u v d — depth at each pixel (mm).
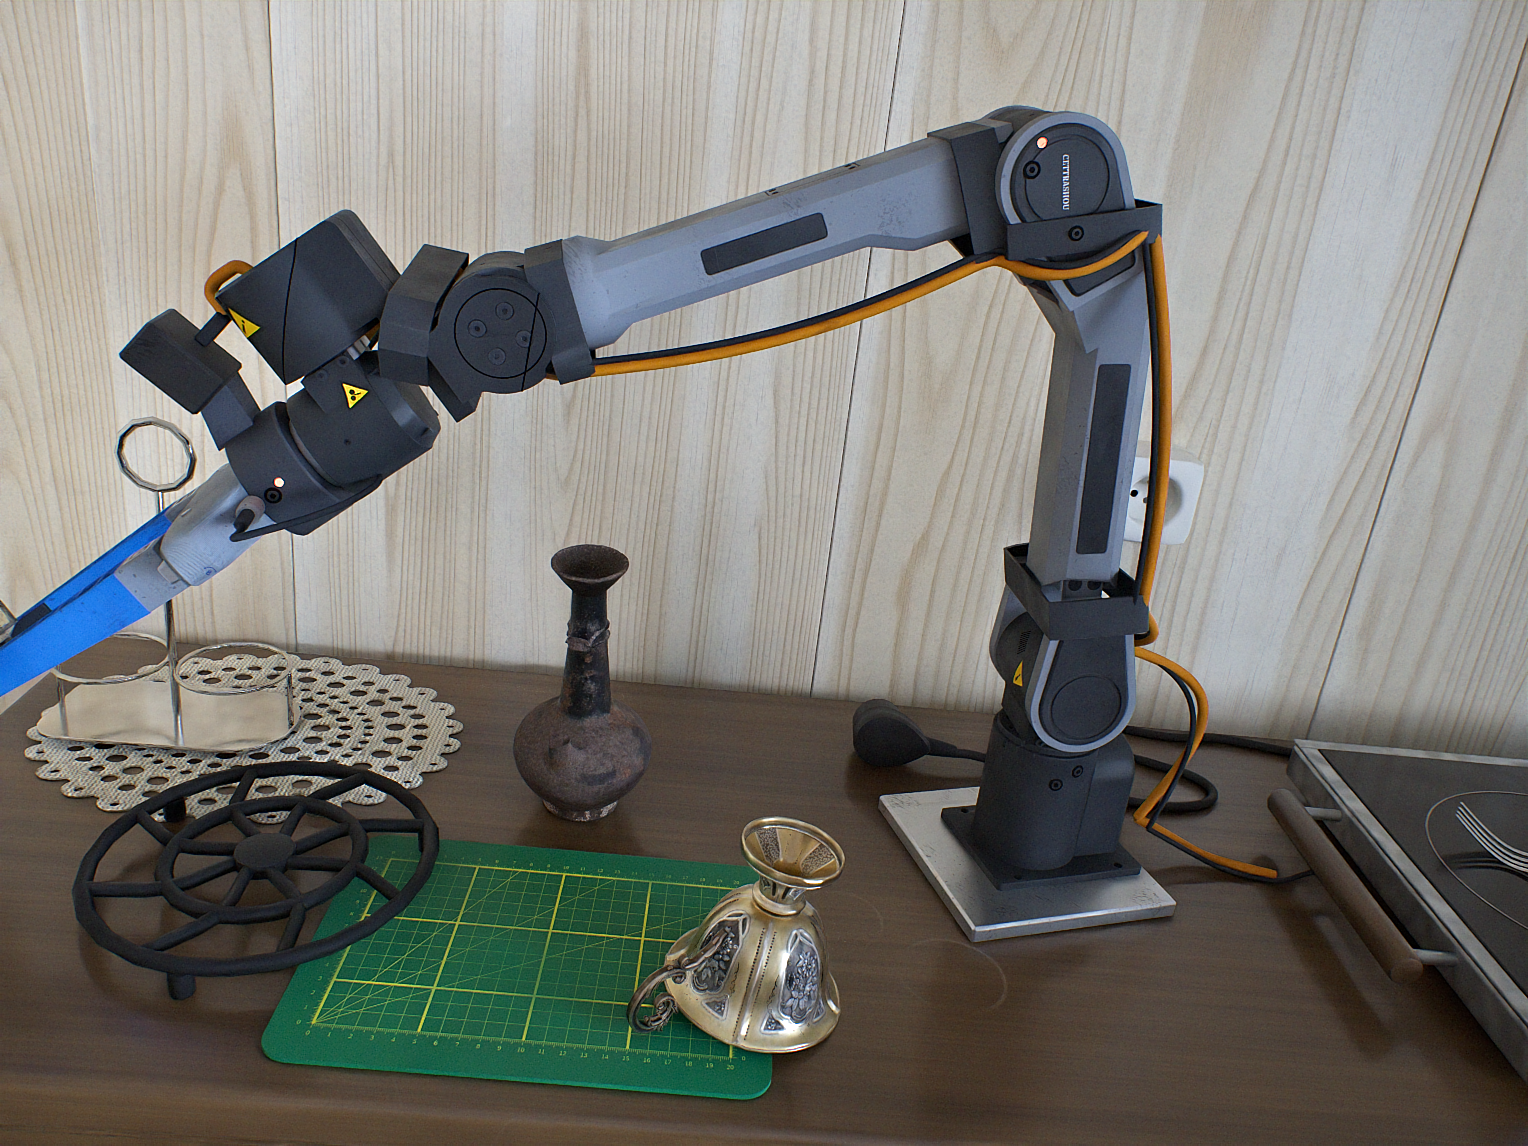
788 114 809
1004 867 736
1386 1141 589
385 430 593
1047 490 673
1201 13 789
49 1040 562
